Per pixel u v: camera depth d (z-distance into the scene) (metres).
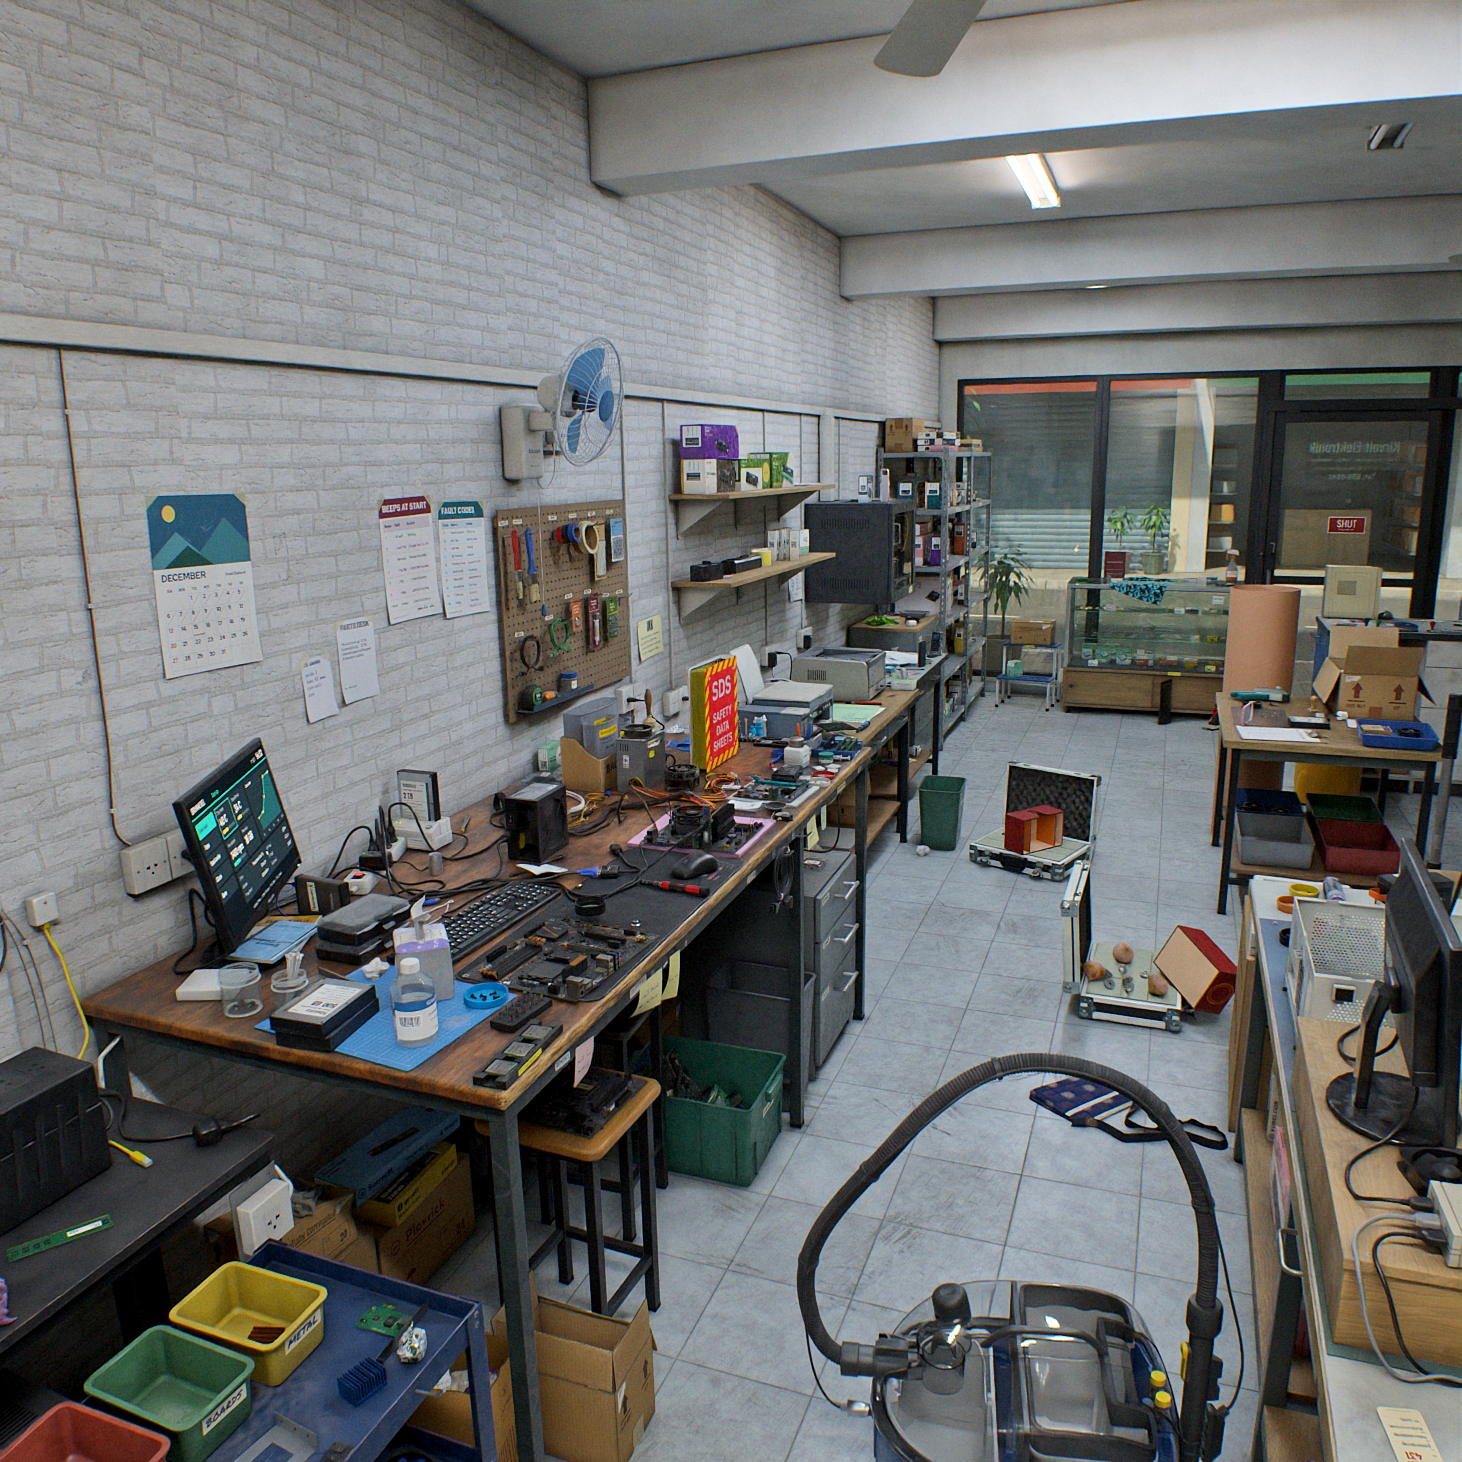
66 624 1.932
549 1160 2.799
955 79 3.076
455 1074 1.730
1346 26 2.721
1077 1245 2.702
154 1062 2.170
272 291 2.321
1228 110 2.858
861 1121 3.249
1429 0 2.645
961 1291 1.995
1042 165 4.417
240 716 2.327
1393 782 6.241
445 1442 1.657
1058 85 2.988
